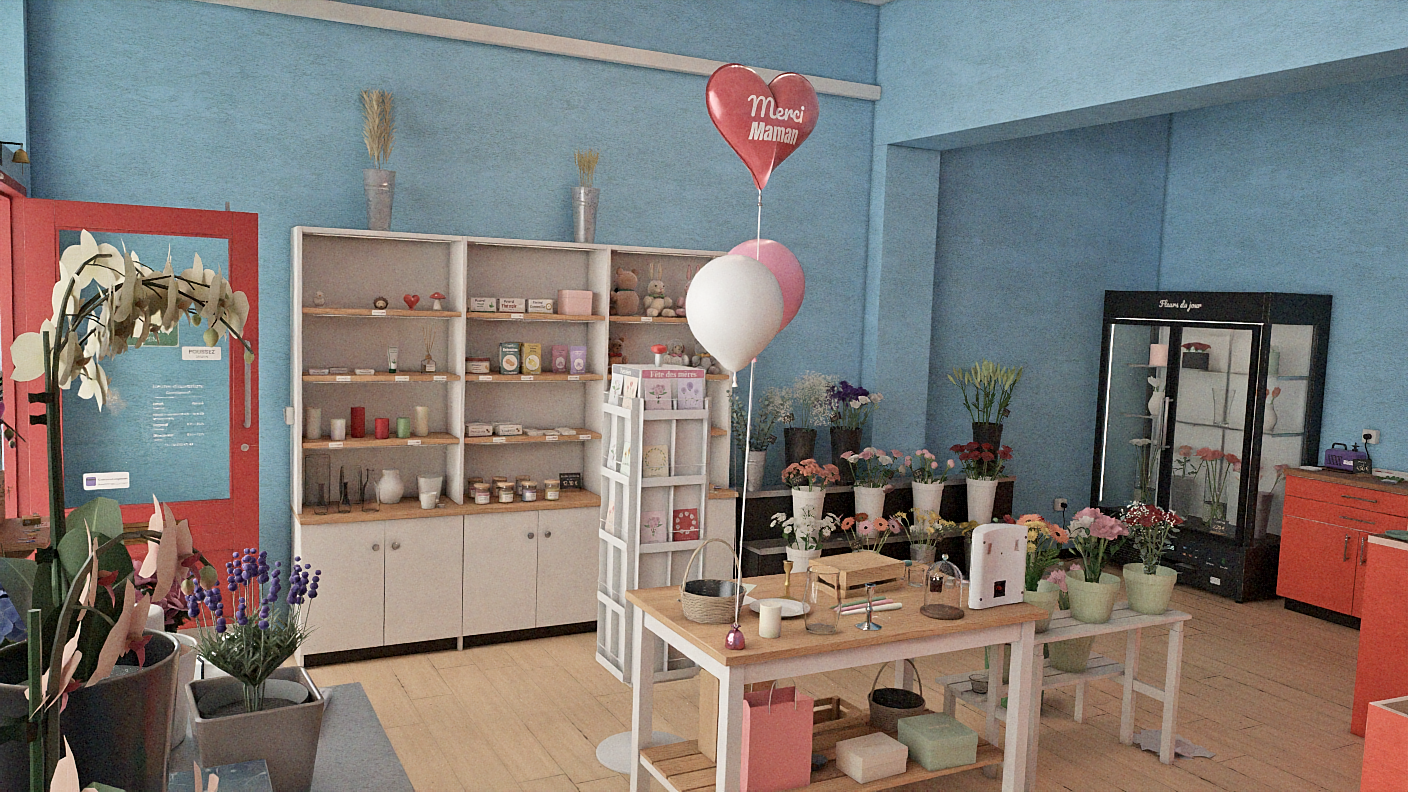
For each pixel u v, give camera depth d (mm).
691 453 3994
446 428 5514
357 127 5174
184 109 4819
